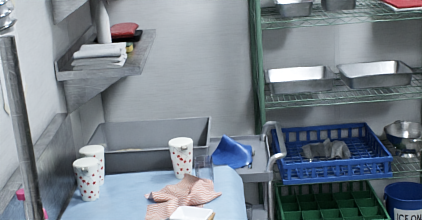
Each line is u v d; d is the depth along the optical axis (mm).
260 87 2828
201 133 2829
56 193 2102
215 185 2253
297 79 3167
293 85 2941
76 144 2666
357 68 3155
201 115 3348
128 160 2499
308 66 3166
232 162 2616
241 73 3280
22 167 754
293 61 3263
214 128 3370
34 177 761
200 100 3323
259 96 2846
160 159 2495
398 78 2938
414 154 3117
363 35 3224
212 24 3202
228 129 3372
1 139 1760
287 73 3162
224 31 3213
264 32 3216
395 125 3240
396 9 2770
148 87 3299
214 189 2222
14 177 1796
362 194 3362
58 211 2111
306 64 3268
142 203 2156
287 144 3376
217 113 3345
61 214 2122
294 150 3309
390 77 2934
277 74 3163
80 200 2215
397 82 2946
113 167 2513
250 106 3334
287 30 3214
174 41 3227
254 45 3206
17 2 1991
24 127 740
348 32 3219
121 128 2836
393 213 3198
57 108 2394
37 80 2153
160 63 3261
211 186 2199
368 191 3356
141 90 3304
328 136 3369
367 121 3364
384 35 3225
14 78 721
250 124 3365
